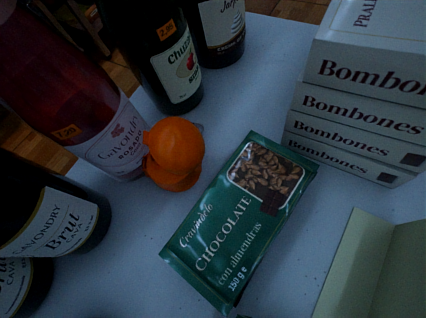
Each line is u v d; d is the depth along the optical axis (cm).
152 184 29.4
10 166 17.0
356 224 23.0
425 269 16.0
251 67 34.9
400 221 22.6
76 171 32.6
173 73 26.2
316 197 25.0
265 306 21.6
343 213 23.8
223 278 18.2
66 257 27.3
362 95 15.6
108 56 147.6
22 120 17.4
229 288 17.9
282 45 35.7
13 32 13.9
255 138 23.8
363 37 13.0
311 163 21.6
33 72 15.1
